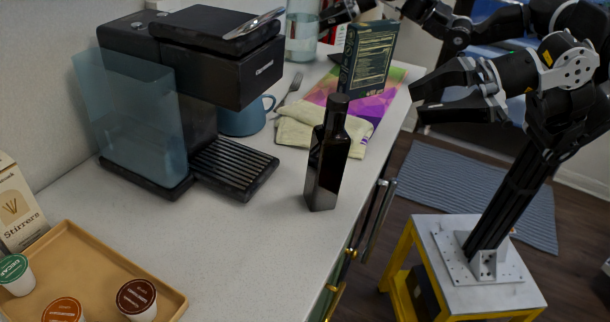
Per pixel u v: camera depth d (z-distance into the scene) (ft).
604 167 5.978
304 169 2.227
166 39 1.581
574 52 1.159
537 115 1.535
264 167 2.082
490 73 1.318
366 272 5.005
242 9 3.256
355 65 2.686
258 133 2.531
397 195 6.237
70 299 1.335
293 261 1.690
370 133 2.489
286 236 1.807
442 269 3.261
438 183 6.491
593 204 6.082
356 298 4.684
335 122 1.594
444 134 7.786
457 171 6.772
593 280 4.759
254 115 2.429
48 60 1.806
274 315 1.476
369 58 2.708
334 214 1.932
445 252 3.377
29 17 1.628
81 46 1.954
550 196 6.214
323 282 1.605
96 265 1.633
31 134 1.866
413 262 5.140
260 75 1.607
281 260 1.693
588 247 5.274
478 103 1.286
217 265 1.664
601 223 5.689
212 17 1.630
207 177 2.016
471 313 2.913
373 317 4.469
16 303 1.453
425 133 7.737
